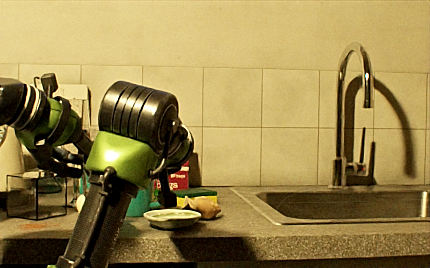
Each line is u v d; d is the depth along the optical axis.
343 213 1.562
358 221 1.145
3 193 1.247
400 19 1.695
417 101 1.704
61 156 0.940
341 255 1.045
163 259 1.004
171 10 1.609
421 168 1.714
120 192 0.713
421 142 1.710
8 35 1.555
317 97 1.664
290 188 1.604
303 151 1.665
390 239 1.056
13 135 1.276
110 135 0.727
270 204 1.536
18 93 0.780
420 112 1.706
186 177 1.452
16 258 0.972
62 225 1.084
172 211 1.128
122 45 1.595
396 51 1.697
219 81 1.626
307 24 1.659
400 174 1.706
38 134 0.825
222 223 1.131
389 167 1.700
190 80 1.616
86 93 1.551
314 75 1.660
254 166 1.648
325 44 1.669
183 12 1.613
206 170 1.631
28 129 0.811
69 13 1.574
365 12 1.680
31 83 1.561
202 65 1.626
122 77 1.591
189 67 1.614
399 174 1.705
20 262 0.973
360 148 1.615
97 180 0.710
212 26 1.625
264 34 1.645
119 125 0.723
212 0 1.622
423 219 1.164
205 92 1.622
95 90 1.583
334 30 1.670
